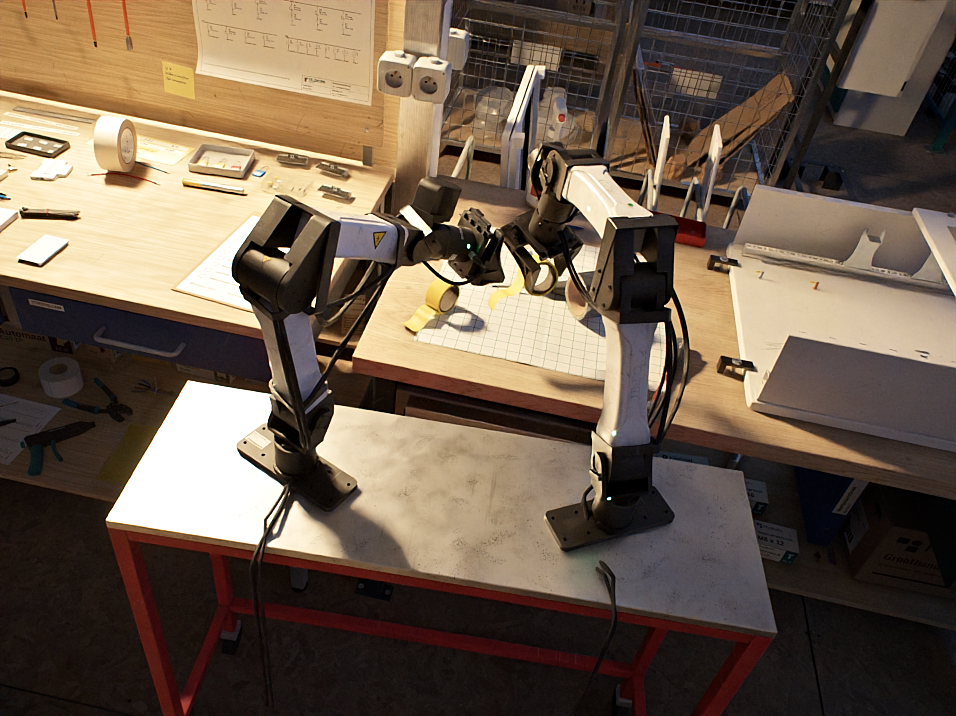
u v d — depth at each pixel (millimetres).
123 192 1725
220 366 1514
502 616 2015
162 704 1462
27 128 1894
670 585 1125
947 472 1364
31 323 1537
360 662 1881
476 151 4037
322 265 944
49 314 1512
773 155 4106
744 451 1391
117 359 2263
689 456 2111
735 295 1683
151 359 2264
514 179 1992
